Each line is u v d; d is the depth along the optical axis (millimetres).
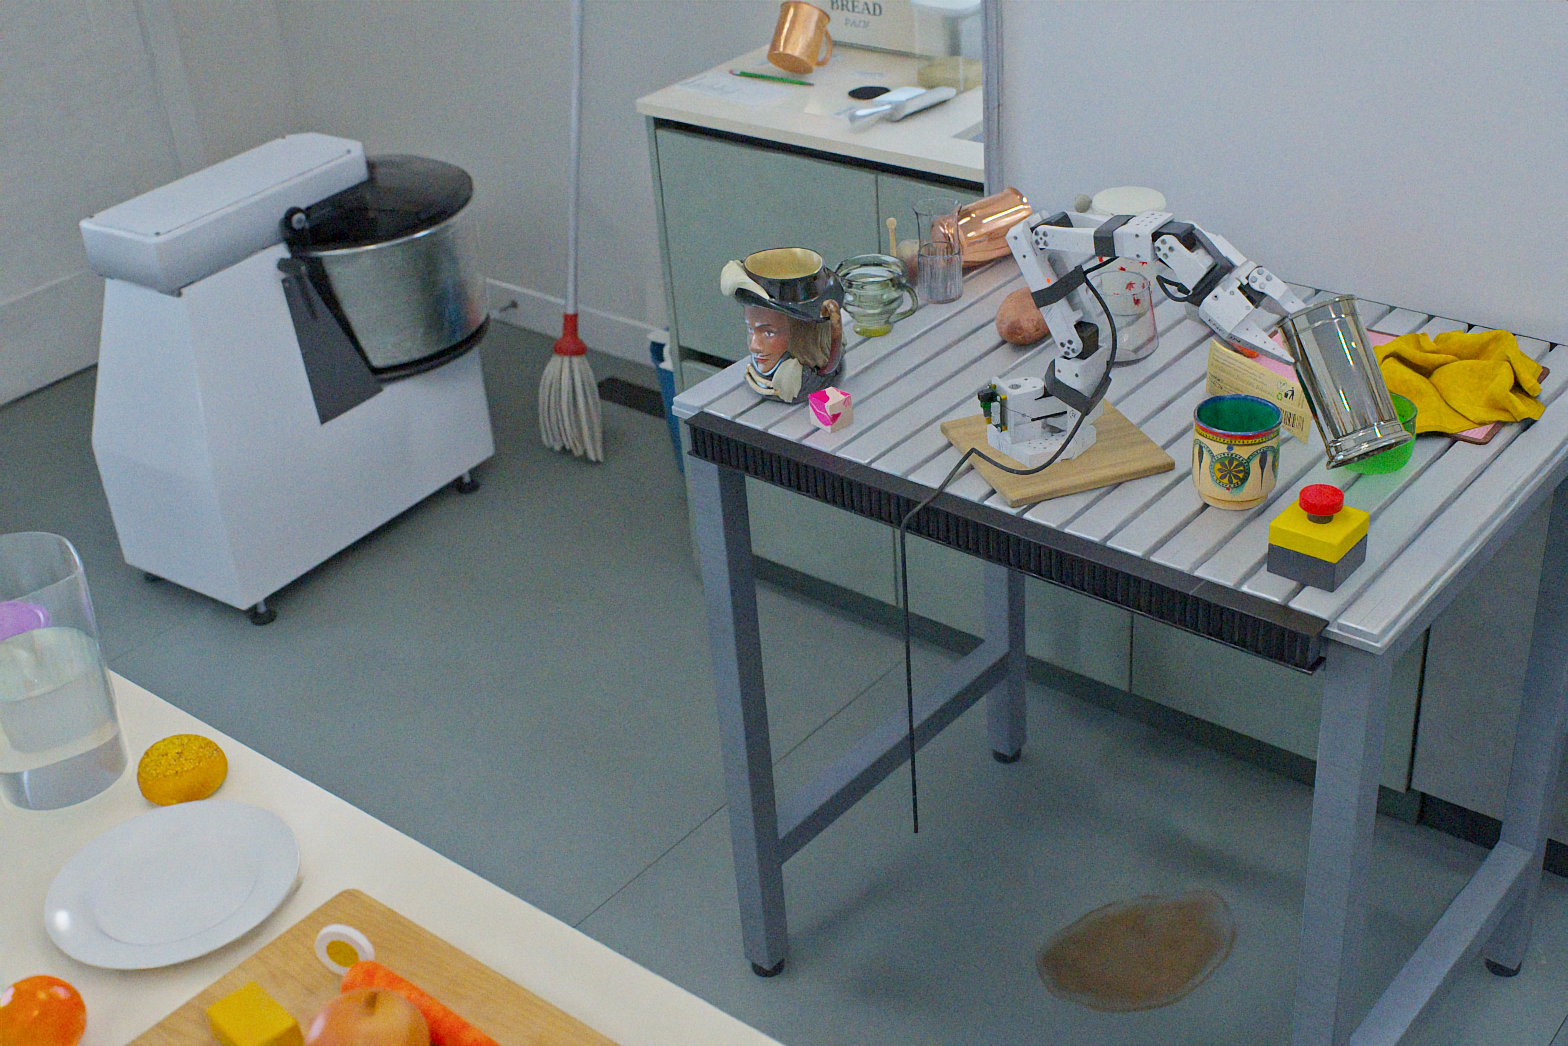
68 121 4323
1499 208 2114
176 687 3335
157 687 3340
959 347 2240
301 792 1541
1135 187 2270
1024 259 1886
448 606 3503
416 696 3259
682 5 3795
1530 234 2103
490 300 4604
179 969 1369
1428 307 2224
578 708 3194
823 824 2594
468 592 3541
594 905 2765
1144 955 2595
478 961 1323
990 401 1951
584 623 3421
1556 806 2539
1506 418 1984
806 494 2050
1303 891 2683
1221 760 2951
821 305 2085
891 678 3205
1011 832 2839
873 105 2951
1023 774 2956
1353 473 1920
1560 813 2539
